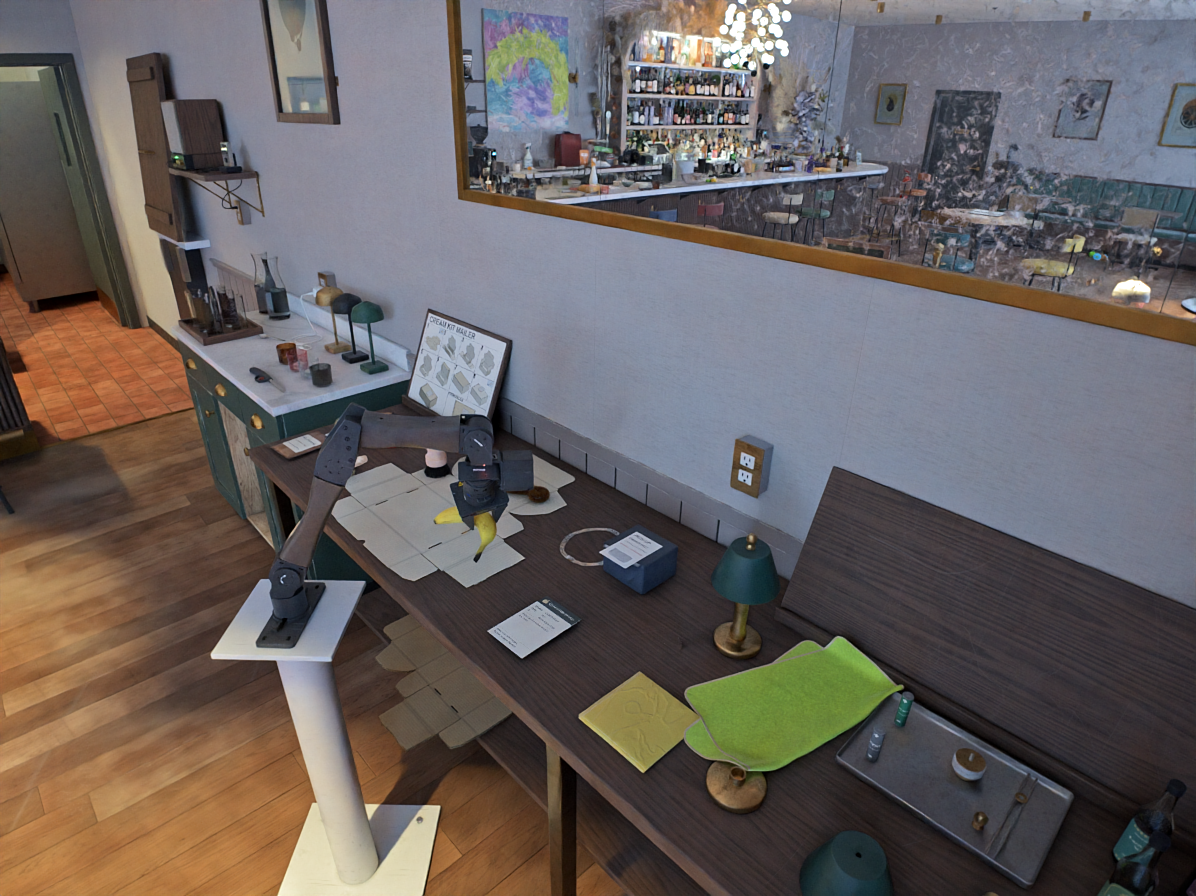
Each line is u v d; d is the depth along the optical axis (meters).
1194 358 0.869
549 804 1.283
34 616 2.574
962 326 1.076
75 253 6.352
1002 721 1.101
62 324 5.968
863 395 1.239
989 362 1.063
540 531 1.647
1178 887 0.882
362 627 2.582
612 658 1.276
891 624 1.231
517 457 1.280
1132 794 0.977
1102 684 1.013
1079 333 0.960
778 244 1.244
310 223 2.760
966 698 1.140
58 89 5.031
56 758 2.011
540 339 1.883
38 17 4.702
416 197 2.122
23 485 3.456
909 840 0.955
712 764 1.054
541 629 1.324
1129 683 0.990
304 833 1.824
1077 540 1.044
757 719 1.148
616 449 1.791
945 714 1.152
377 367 2.447
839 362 1.254
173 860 1.750
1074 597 1.045
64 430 4.046
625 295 1.598
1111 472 0.982
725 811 0.998
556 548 1.586
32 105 5.747
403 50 1.938
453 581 1.471
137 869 1.722
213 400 2.788
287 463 1.927
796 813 0.995
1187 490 0.918
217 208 3.581
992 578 1.125
